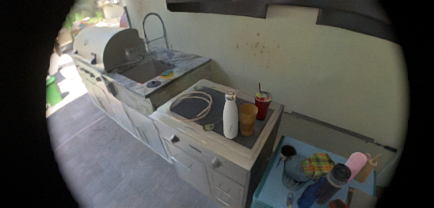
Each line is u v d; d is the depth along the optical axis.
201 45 1.536
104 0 4.082
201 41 1.510
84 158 1.655
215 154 0.765
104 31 1.457
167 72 1.239
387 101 0.914
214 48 1.472
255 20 1.139
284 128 1.519
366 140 1.092
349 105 1.080
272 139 1.052
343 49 0.930
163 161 1.676
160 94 1.177
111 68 1.407
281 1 0.755
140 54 1.632
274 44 1.158
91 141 1.868
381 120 0.992
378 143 1.053
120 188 1.411
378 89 0.918
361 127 1.103
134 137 1.944
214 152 0.760
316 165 0.775
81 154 1.700
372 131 1.067
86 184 1.401
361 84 0.967
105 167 1.585
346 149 1.264
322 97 1.165
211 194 1.220
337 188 0.524
